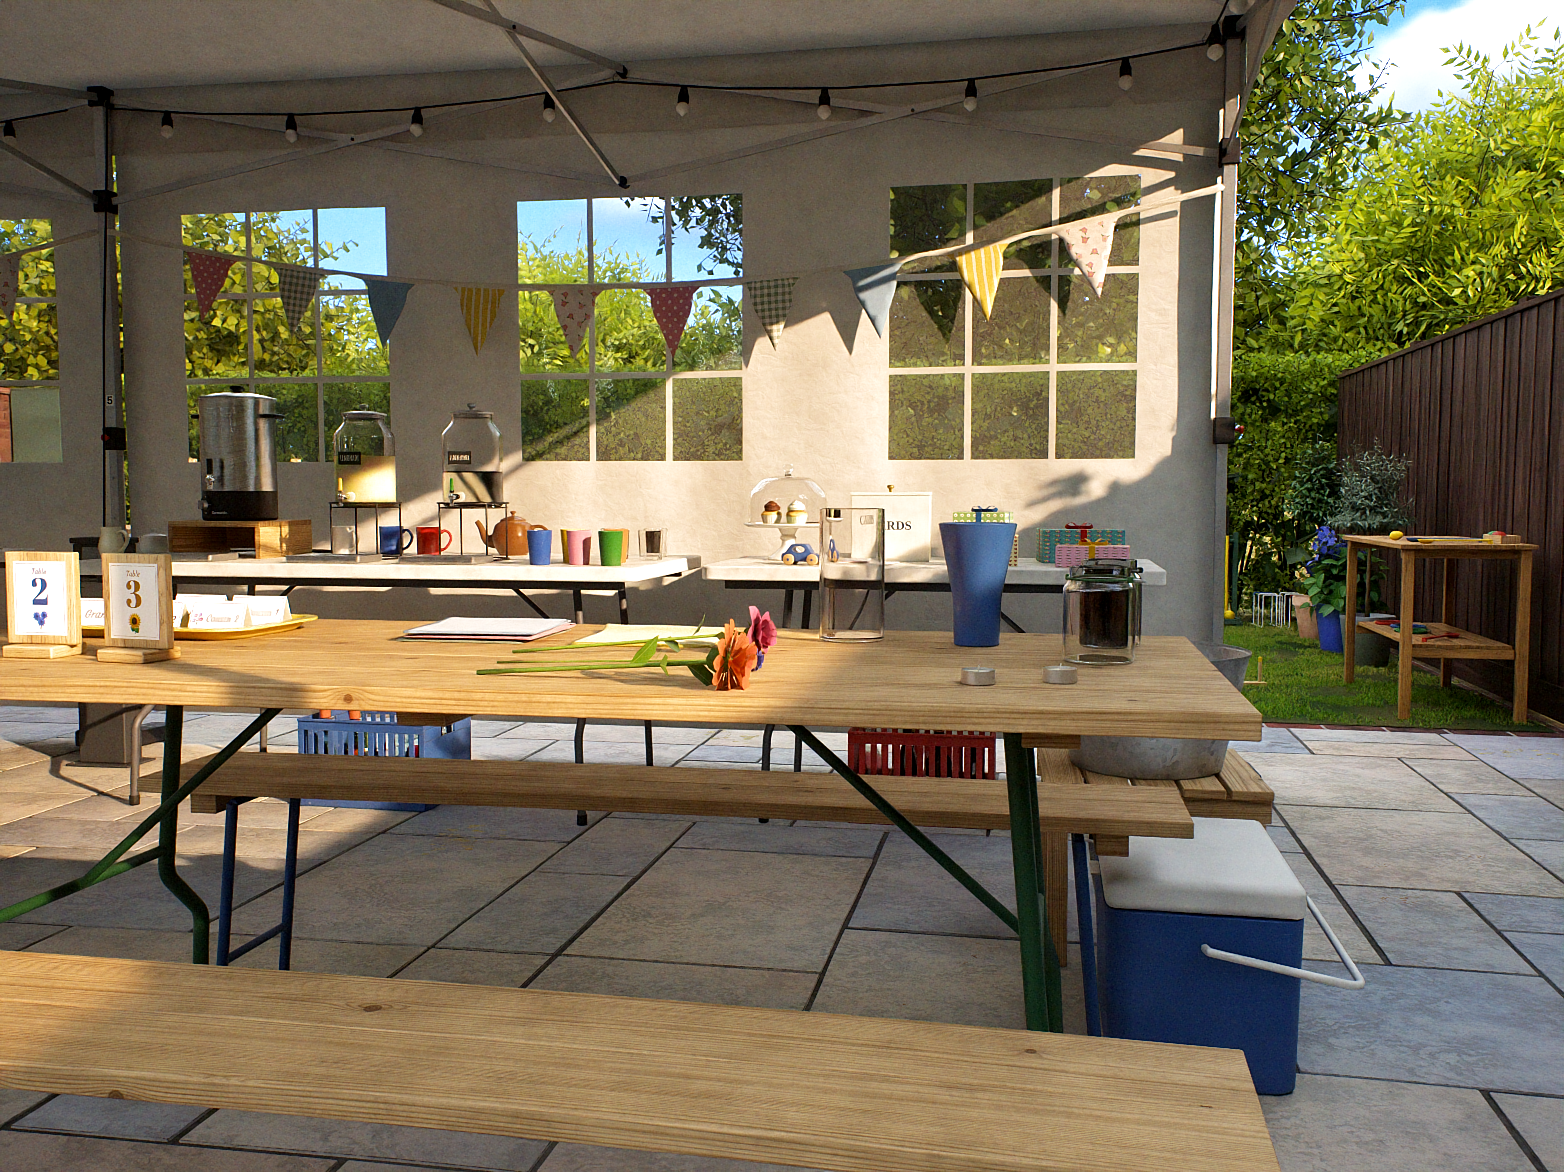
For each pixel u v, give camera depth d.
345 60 4.681
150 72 4.836
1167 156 4.312
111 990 1.365
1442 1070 2.249
